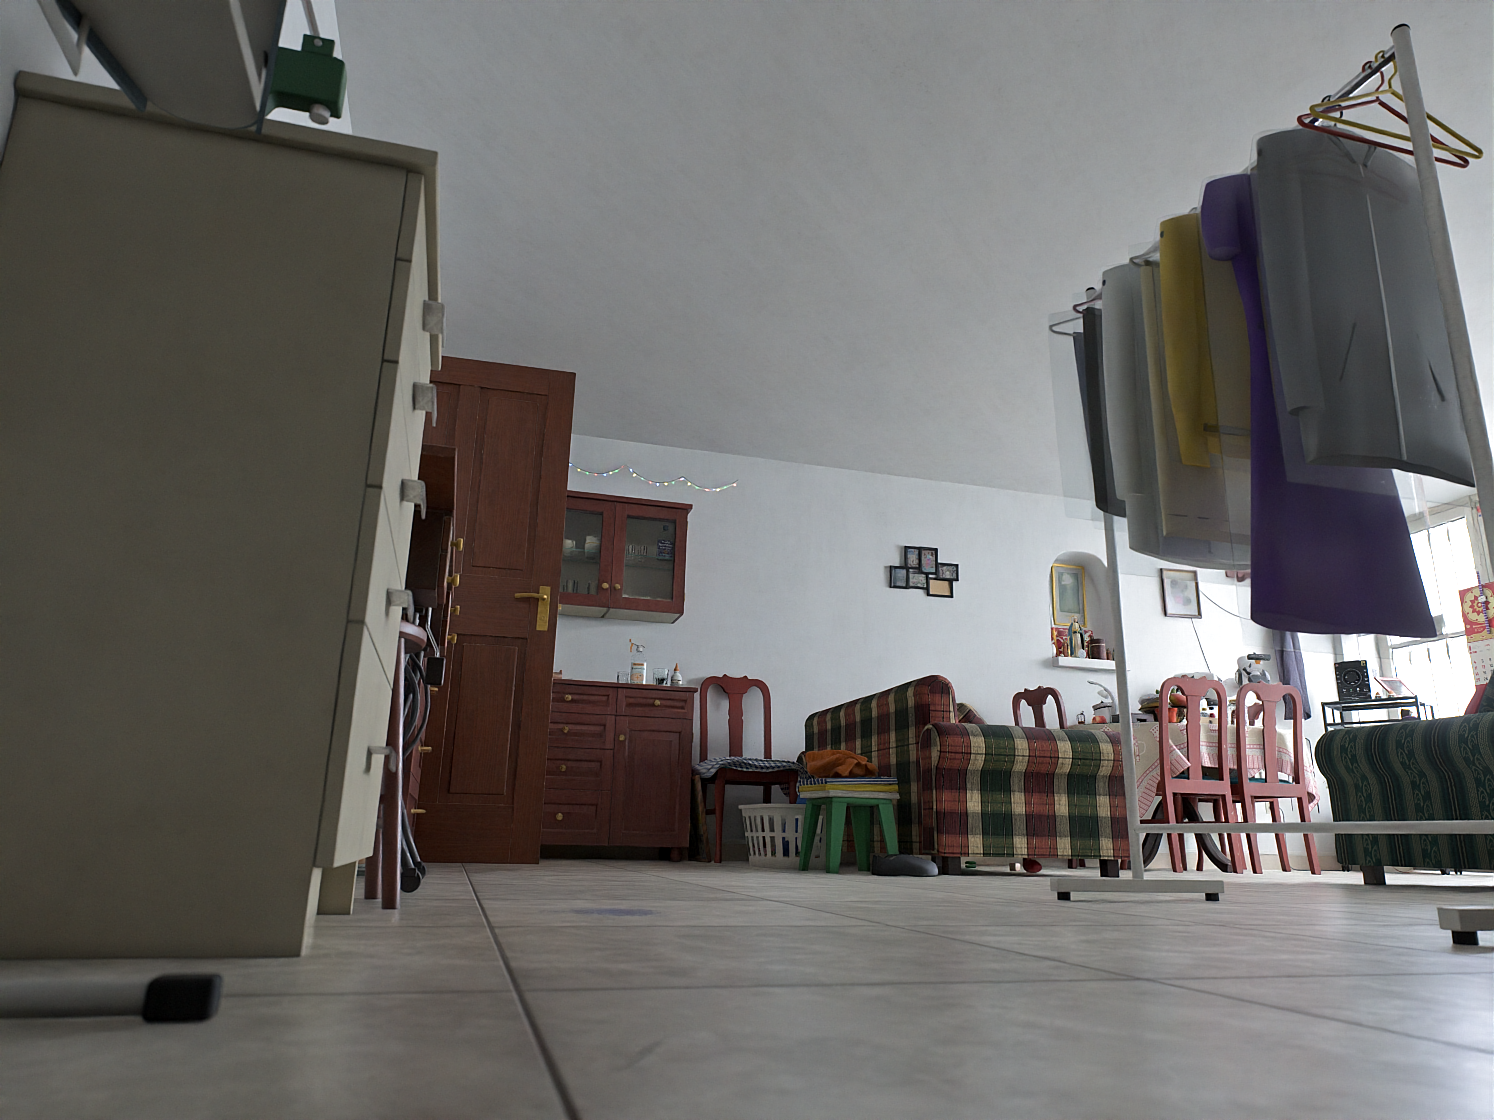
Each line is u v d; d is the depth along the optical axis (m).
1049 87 3.024
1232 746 5.333
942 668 6.001
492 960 0.956
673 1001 0.742
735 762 4.928
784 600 5.827
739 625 5.709
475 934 1.197
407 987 0.780
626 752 4.954
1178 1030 0.670
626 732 4.978
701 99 3.105
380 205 1.167
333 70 1.306
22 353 1.016
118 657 0.970
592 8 2.772
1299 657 6.626
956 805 3.814
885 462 6.043
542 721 3.866
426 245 1.344
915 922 1.523
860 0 2.726
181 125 1.124
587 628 5.458
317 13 2.567
